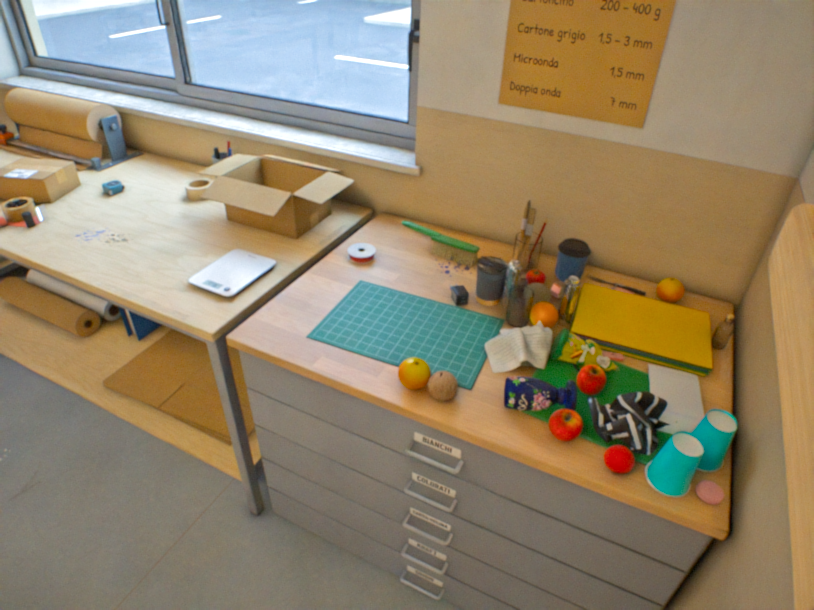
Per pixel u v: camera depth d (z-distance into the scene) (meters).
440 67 1.626
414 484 1.389
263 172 2.002
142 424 2.038
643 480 1.069
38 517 1.917
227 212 1.886
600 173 1.577
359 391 1.253
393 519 1.531
